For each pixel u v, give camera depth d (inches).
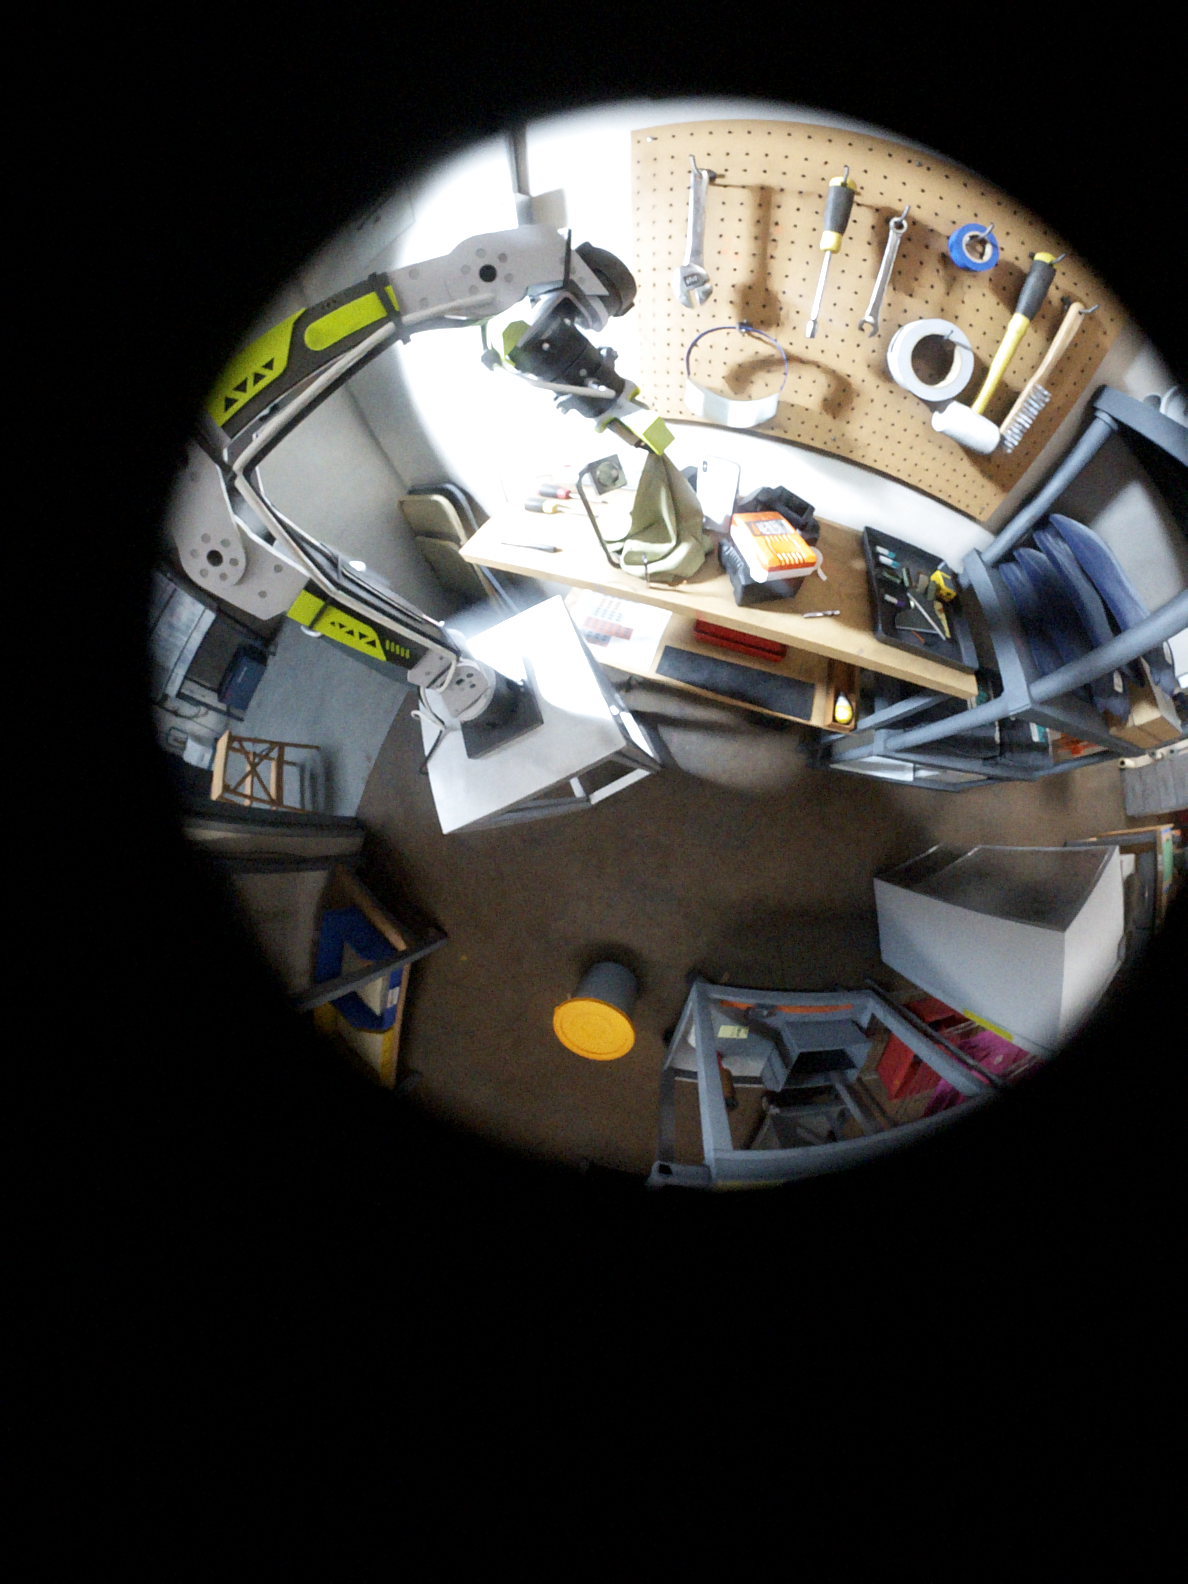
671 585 16.96
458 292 2.24
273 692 35.80
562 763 13.83
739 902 33.13
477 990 19.18
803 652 34.97
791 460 18.57
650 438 7.58
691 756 44.82
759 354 11.96
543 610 18.69
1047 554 11.09
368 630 5.70
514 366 4.88
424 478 28.14
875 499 18.63
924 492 16.24
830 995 20.20
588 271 3.53
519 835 35.67
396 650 6.96
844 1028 15.58
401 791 34.97
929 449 12.90
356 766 34.65
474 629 54.19
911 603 16.64
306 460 12.61
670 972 26.57
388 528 29.88
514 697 14.60
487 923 26.76
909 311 6.70
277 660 41.39
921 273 4.63
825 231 4.24
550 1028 18.06
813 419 14.62
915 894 24.05
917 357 8.65
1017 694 11.30
